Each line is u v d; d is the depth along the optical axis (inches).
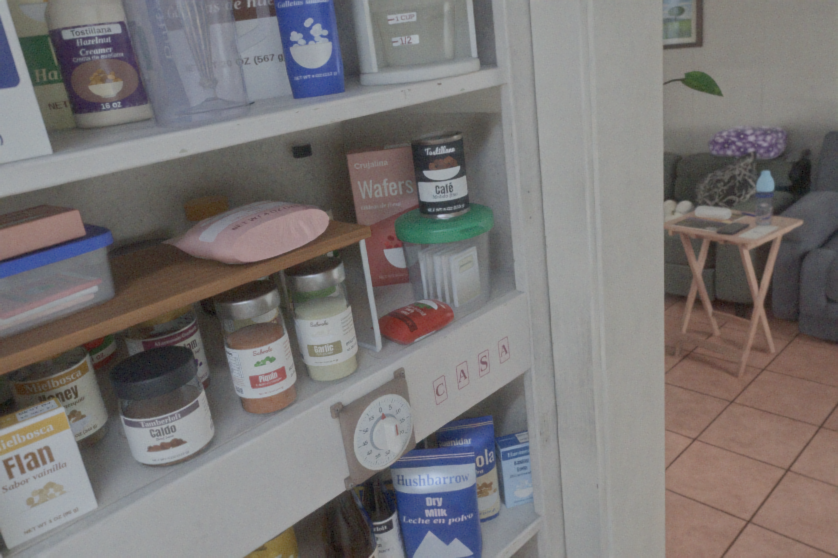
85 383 24.48
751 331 120.83
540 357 35.74
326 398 26.31
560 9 29.37
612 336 34.67
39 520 20.50
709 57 161.08
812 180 153.84
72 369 23.96
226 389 28.09
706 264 143.26
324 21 26.52
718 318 133.36
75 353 25.88
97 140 21.34
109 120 25.96
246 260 23.95
